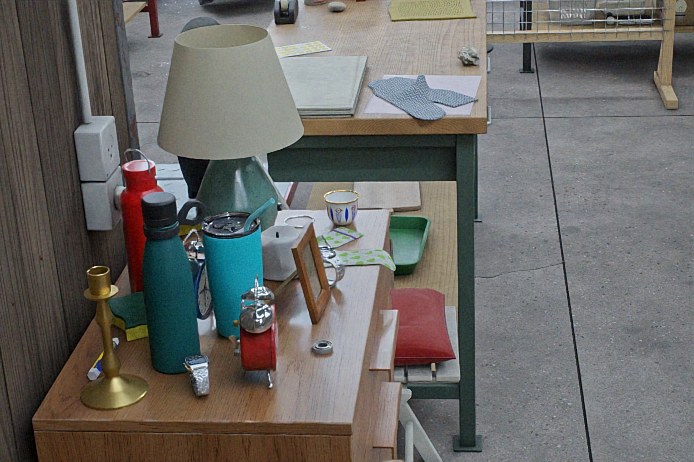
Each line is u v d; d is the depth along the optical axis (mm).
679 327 3645
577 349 3553
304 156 2895
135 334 1897
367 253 2145
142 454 1711
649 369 3433
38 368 1811
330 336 1881
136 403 1729
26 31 1769
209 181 2119
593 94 5716
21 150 1748
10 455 1707
